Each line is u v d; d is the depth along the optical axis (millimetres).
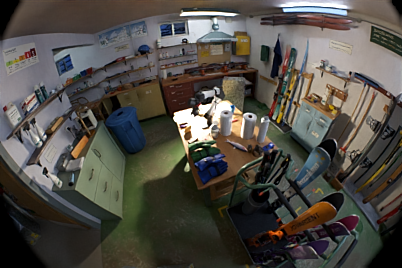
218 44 2865
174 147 2166
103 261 523
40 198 328
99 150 1201
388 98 438
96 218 935
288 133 2204
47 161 566
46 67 628
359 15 432
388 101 444
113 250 701
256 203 808
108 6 867
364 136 870
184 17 2272
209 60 3034
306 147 1708
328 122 1255
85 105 2186
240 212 1097
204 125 1389
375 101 650
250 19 2521
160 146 2199
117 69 2366
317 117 1431
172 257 782
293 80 1987
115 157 1560
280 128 2334
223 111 1190
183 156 1993
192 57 2868
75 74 1850
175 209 1281
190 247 893
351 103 1047
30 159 338
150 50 2444
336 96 1275
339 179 1041
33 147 421
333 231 252
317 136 1473
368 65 636
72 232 653
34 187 295
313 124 1521
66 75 1800
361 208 581
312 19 1149
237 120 1438
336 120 1299
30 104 385
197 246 903
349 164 1117
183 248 880
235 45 2842
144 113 2739
